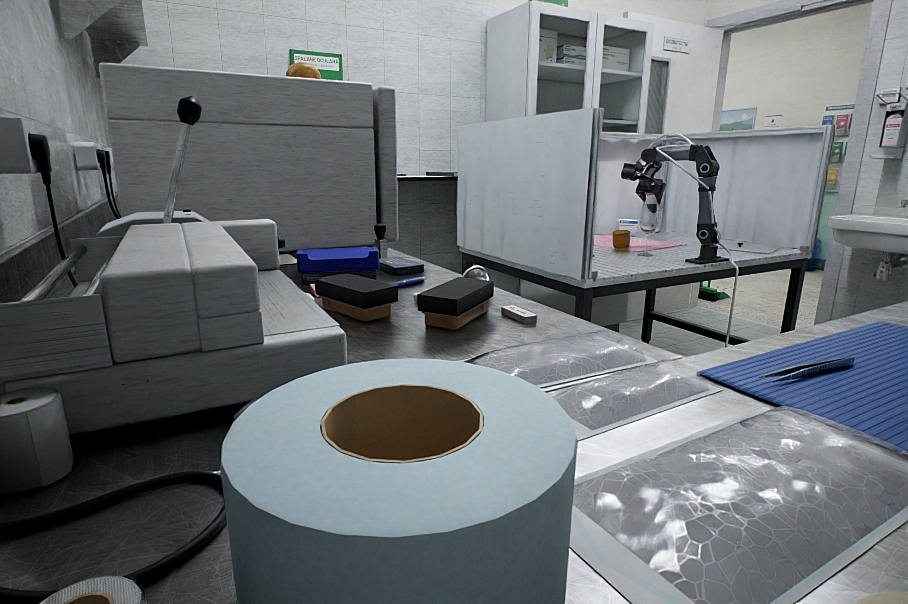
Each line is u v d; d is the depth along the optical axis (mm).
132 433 421
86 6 1385
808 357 584
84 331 385
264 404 253
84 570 278
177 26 2241
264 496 182
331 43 2554
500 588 180
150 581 271
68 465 364
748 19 3404
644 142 2987
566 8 2650
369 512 174
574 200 1772
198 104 718
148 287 399
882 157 2742
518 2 2982
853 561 285
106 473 366
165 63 2250
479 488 187
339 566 167
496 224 2220
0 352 364
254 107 1075
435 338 656
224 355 438
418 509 176
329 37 2543
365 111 1185
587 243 1748
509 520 175
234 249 499
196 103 715
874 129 2892
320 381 280
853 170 2995
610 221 3000
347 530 166
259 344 452
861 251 3016
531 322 720
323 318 521
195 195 1060
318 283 778
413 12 2710
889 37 2783
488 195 2240
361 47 2626
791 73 5726
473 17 2873
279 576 179
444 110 2916
